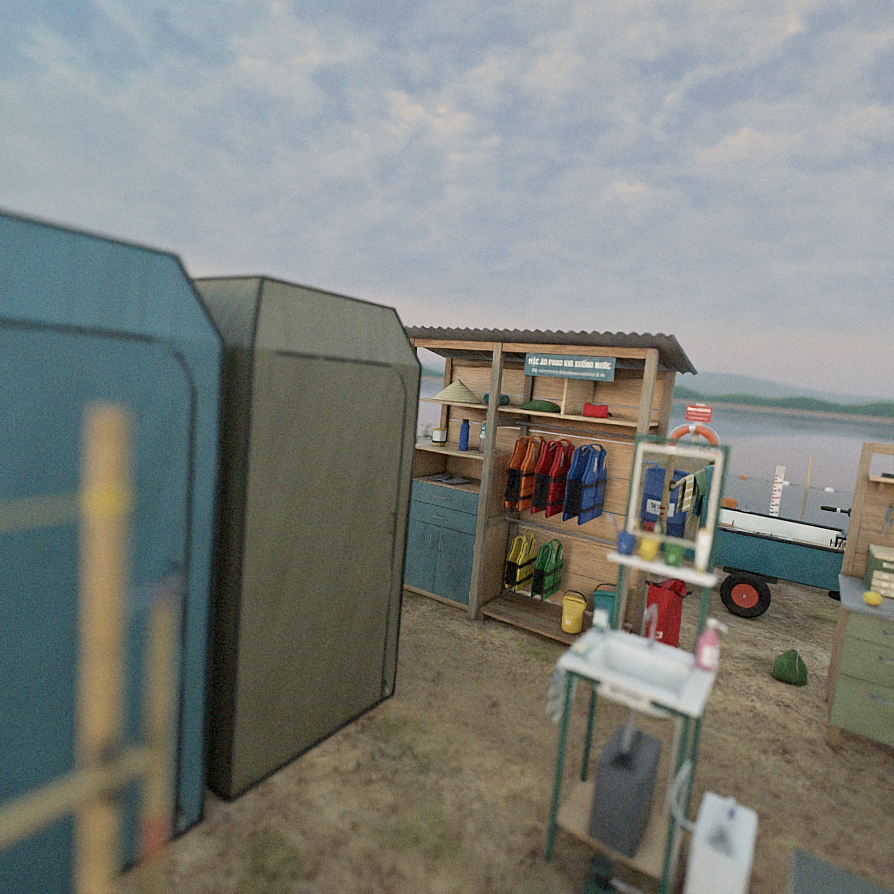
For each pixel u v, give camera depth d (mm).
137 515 1860
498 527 4645
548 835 2189
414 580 4730
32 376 1557
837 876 1931
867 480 3478
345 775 2562
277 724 2519
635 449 2319
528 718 3130
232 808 2315
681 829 2250
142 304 1823
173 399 1907
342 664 2838
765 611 4816
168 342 1867
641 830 2153
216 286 2428
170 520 1959
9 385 1515
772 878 2210
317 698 2715
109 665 818
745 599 4898
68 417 1644
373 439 2804
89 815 835
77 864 1847
